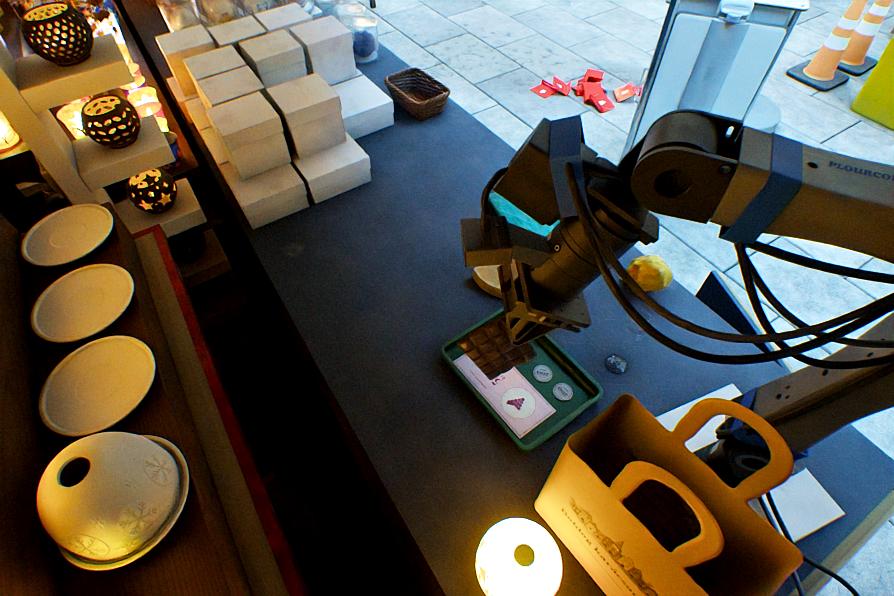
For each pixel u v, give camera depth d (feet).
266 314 6.440
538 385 2.398
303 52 3.599
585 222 1.171
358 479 5.074
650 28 11.032
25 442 1.451
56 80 2.316
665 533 1.822
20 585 1.145
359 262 2.960
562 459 1.570
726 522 1.483
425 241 3.046
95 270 1.966
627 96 9.130
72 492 1.184
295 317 2.726
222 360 4.286
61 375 1.667
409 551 3.343
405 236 3.080
